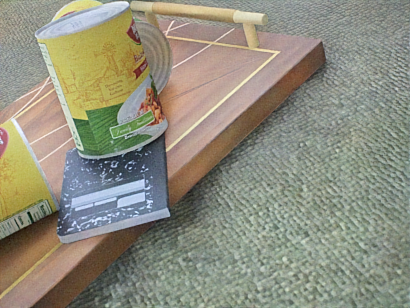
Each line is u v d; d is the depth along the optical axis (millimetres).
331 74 695
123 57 592
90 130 607
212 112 653
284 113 664
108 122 601
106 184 595
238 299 502
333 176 577
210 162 623
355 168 578
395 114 619
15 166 549
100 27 578
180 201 604
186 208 594
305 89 686
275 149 625
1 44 964
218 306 502
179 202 603
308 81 696
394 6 767
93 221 561
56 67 594
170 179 593
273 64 691
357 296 476
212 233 562
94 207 575
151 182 581
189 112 664
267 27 803
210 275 527
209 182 613
